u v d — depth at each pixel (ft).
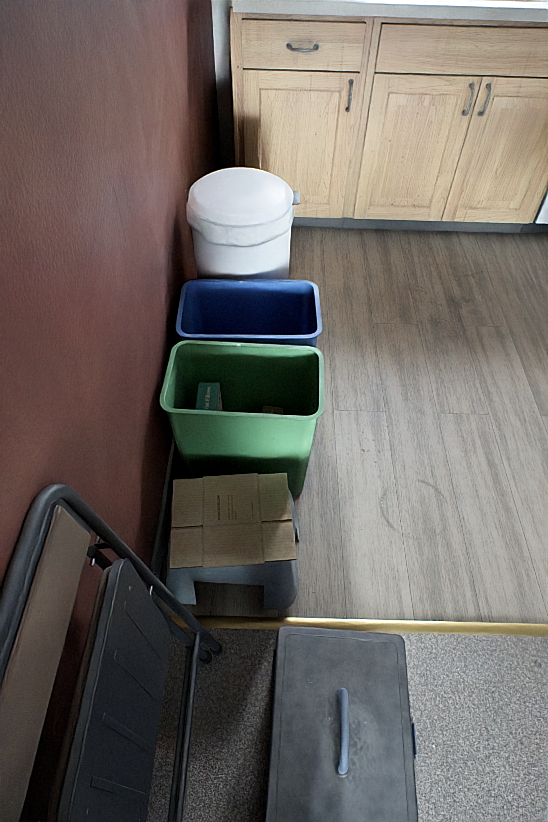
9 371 2.084
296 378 5.093
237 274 5.488
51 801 2.089
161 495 5.056
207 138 7.573
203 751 4.061
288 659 3.560
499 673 4.444
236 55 6.389
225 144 9.137
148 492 4.514
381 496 5.461
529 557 5.084
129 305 3.769
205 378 5.159
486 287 7.593
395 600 4.804
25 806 2.330
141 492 4.269
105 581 2.617
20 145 2.122
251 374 5.085
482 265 7.910
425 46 6.224
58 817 2.037
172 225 5.228
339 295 7.418
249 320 5.751
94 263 3.021
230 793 3.904
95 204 3.011
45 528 2.310
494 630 4.646
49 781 2.585
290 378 5.098
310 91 6.642
